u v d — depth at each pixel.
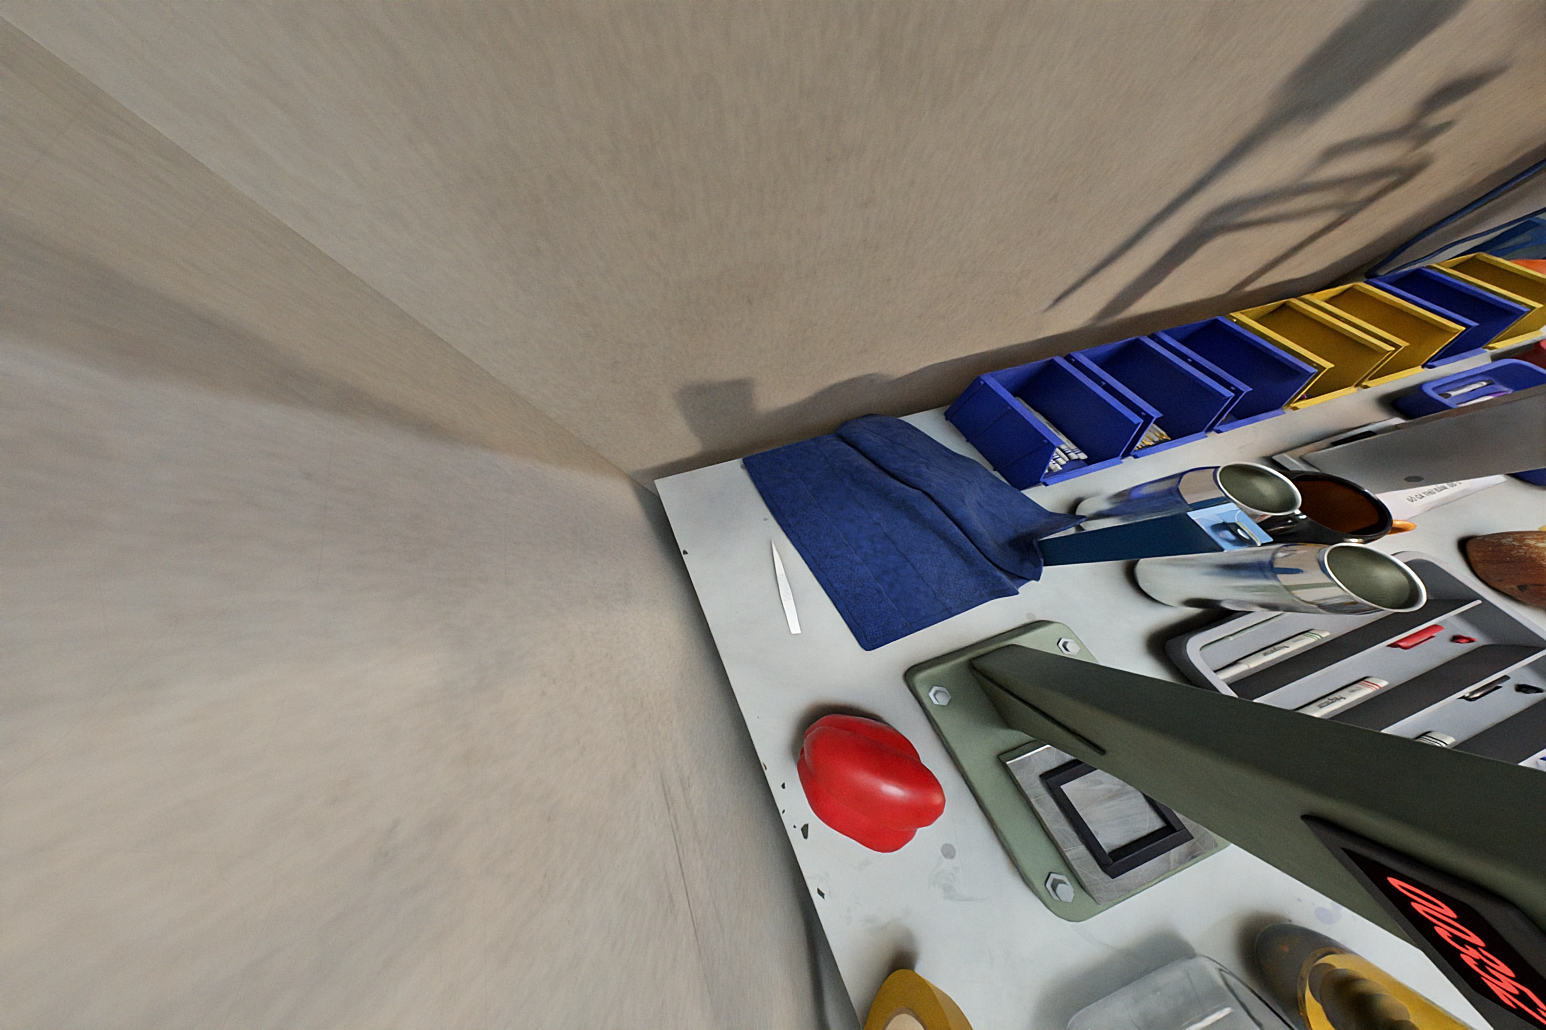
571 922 0.095
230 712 0.059
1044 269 0.252
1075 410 0.337
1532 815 0.071
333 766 0.067
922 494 0.308
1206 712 0.128
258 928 0.052
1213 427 0.335
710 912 0.154
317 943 0.056
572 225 0.139
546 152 0.117
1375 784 0.086
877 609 0.284
